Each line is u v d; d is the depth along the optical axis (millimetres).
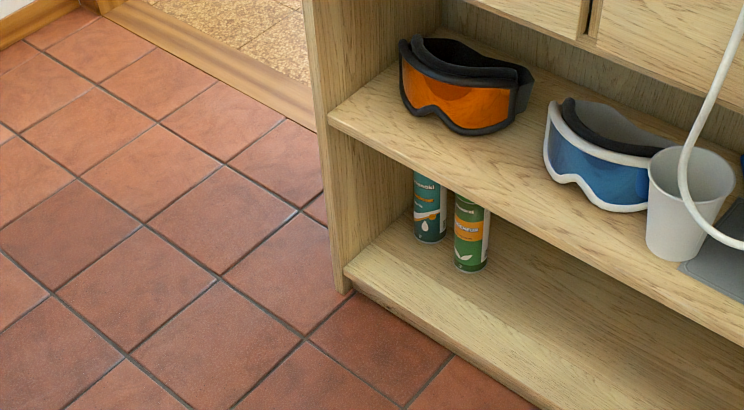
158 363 1436
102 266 1587
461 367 1400
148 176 1743
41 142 1832
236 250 1594
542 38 1237
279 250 1590
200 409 1372
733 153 1128
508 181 1115
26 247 1629
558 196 1092
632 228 1050
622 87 1193
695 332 1336
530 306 1386
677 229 965
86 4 2152
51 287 1558
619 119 1134
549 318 1369
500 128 1166
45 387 1415
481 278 1430
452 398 1362
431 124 1198
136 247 1614
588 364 1307
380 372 1400
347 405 1362
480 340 1347
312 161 1748
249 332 1469
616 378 1288
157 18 2122
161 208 1680
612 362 1308
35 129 1862
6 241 1642
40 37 2095
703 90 770
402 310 1408
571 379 1291
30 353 1463
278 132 1814
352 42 1197
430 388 1376
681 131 1162
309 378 1400
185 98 1907
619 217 1063
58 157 1797
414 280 1435
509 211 1080
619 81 1190
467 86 1114
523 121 1192
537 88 1239
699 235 974
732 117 1104
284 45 2020
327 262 1564
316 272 1550
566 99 1092
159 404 1383
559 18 830
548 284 1414
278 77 1937
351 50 1203
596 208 1075
